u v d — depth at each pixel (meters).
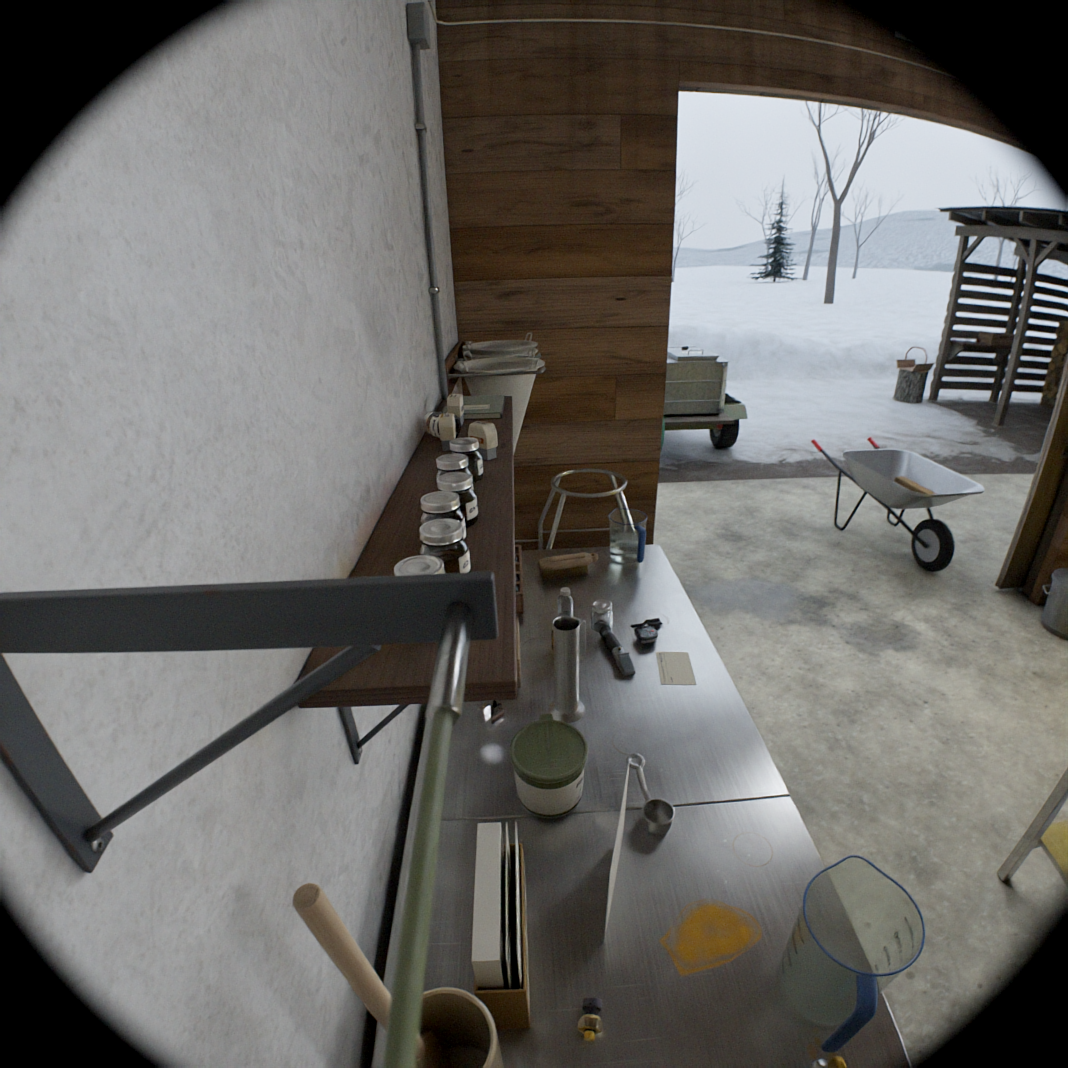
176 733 0.326
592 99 1.800
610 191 1.949
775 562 3.529
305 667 0.531
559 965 0.733
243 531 0.430
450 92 1.771
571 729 0.991
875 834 1.791
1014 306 7.063
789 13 1.646
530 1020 0.668
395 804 0.861
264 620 0.177
